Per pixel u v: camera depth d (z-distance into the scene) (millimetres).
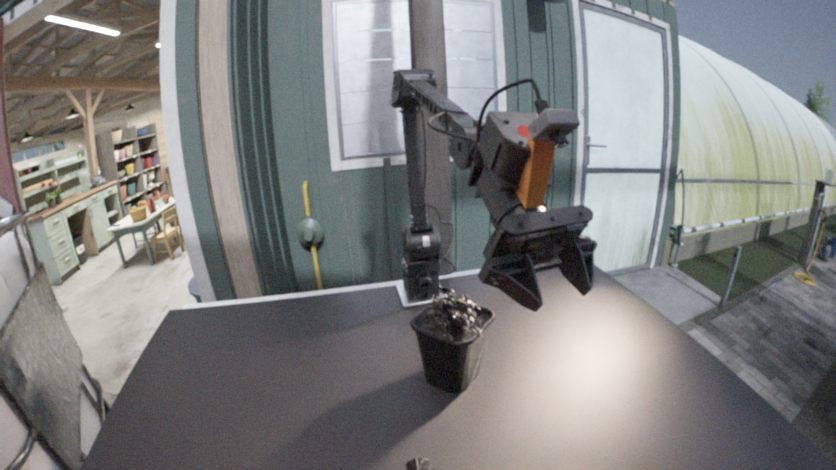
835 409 649
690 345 633
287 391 630
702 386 508
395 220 2015
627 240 2440
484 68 1761
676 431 433
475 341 577
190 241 1180
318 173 1834
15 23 566
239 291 1303
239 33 1045
